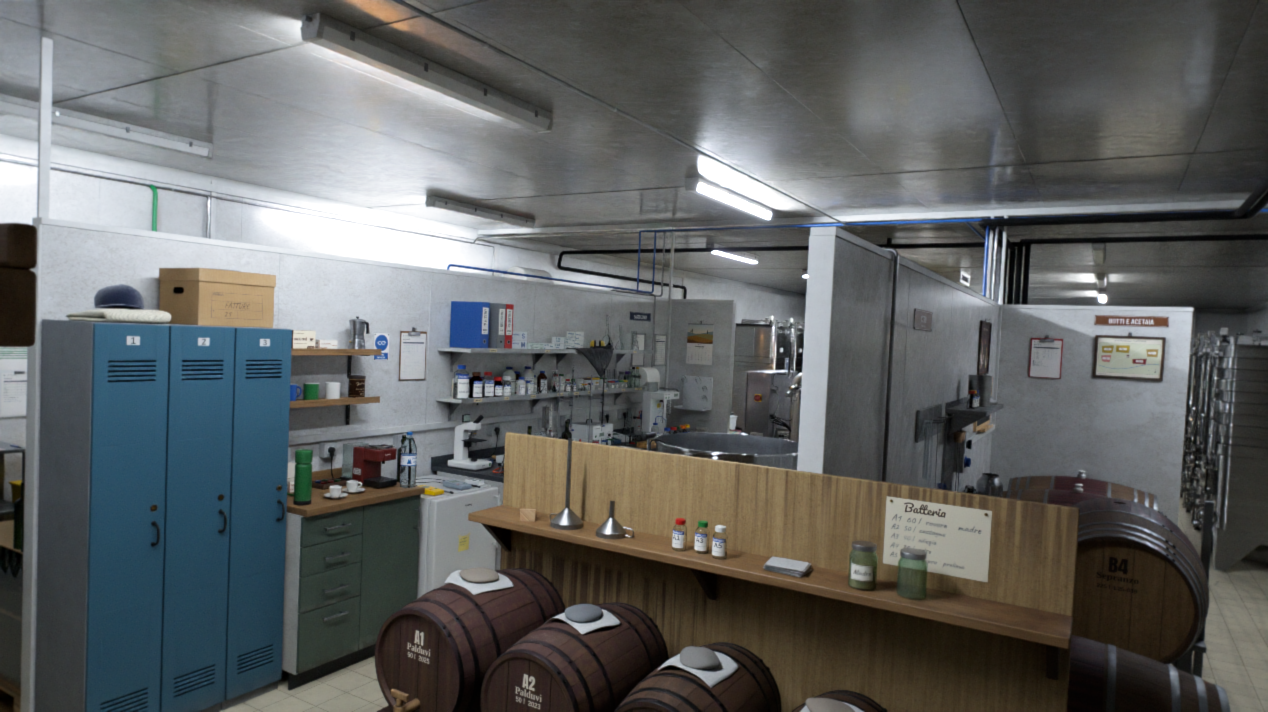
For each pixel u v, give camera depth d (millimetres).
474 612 2604
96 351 3129
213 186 6597
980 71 3272
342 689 3968
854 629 2514
